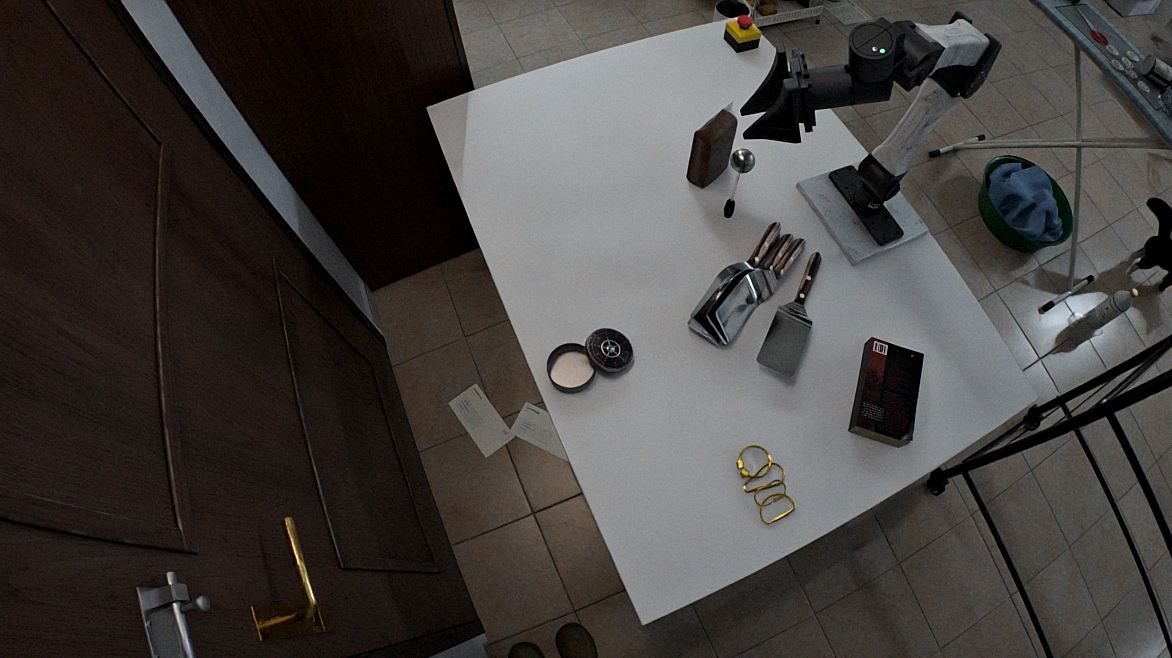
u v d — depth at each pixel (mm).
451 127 1255
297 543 619
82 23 521
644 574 869
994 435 1659
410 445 1642
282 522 629
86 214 486
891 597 1481
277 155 1270
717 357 1012
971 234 1975
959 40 663
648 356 1017
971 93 796
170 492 495
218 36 934
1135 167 2144
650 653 1458
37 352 363
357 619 797
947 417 950
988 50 707
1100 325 1761
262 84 1084
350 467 1076
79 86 505
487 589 1541
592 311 1055
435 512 1590
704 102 1265
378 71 1203
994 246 1952
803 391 981
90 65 535
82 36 511
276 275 1046
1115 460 1588
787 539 881
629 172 1183
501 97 1289
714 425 963
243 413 728
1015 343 1787
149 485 465
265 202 1122
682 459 942
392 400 1650
